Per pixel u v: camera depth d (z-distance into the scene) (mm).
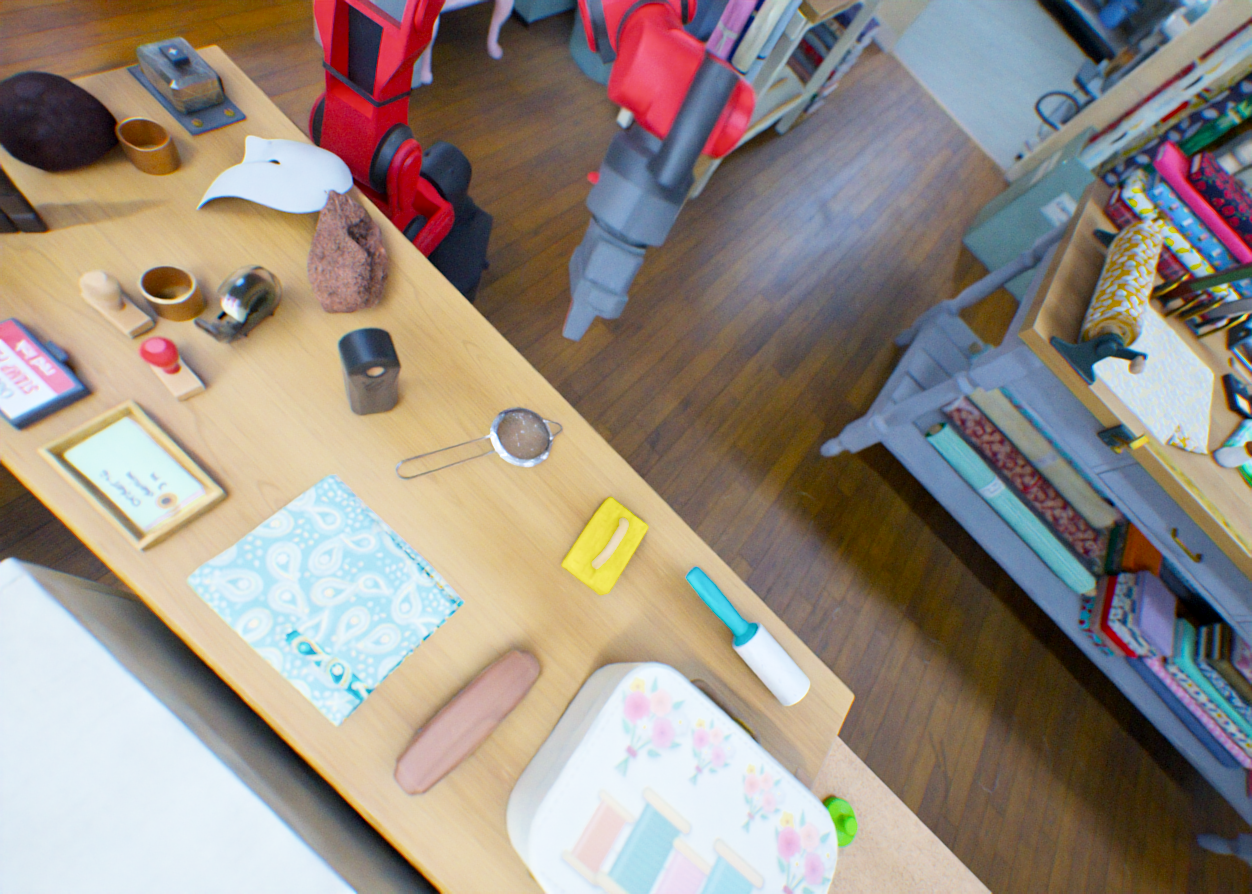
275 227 700
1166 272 1750
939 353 2209
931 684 1962
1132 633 1830
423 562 629
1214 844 2158
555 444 746
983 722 1993
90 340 581
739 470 1962
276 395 632
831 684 782
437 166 1473
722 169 2518
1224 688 1805
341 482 625
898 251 2845
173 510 552
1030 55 4663
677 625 723
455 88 2068
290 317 669
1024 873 1839
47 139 593
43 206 607
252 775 527
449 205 1470
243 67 1756
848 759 841
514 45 2272
